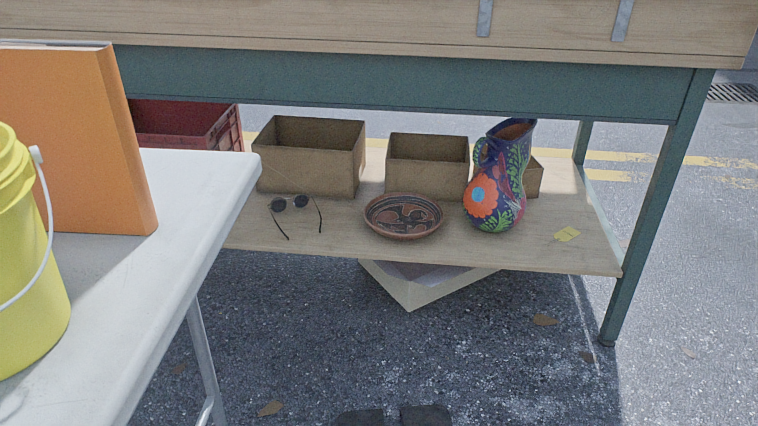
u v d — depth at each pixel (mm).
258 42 1106
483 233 1519
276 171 1652
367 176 1796
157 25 1109
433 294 1642
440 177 1618
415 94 1167
